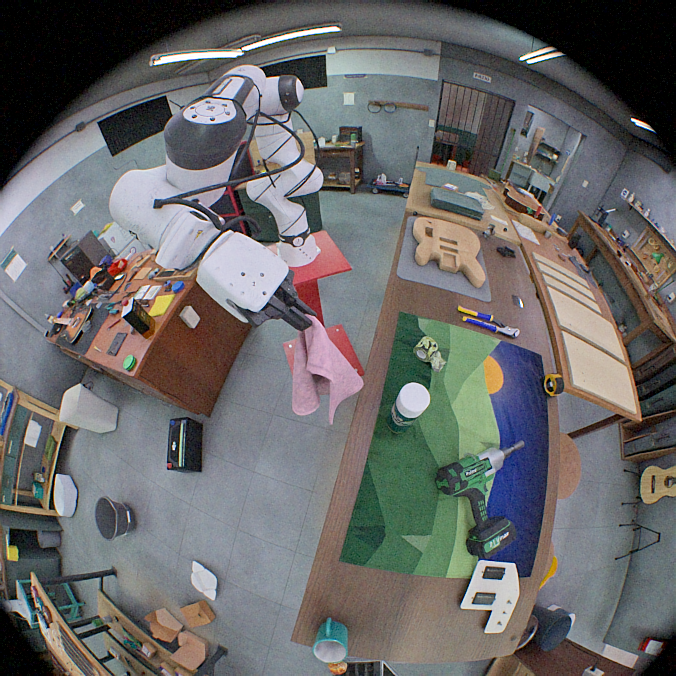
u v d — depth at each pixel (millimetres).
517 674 502
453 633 386
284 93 214
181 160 132
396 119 1785
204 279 235
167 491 1316
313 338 335
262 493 1334
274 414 1523
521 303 783
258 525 1258
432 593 443
